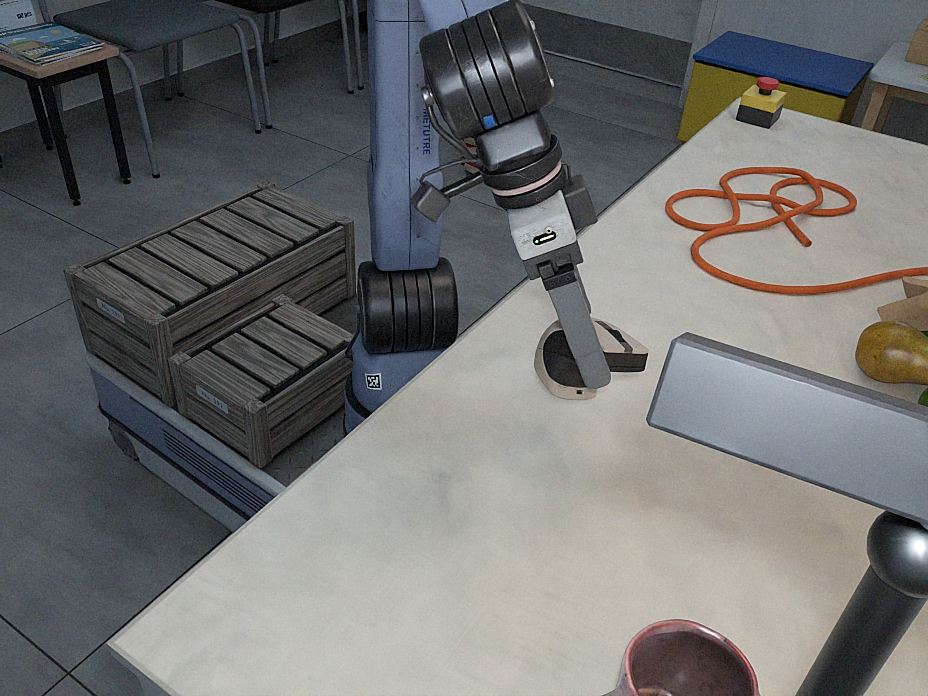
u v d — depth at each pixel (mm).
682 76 3740
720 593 731
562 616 704
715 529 790
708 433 237
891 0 2972
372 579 723
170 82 3353
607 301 1089
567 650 678
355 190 2813
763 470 856
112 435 1769
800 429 228
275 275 1601
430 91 642
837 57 3112
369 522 773
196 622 680
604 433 887
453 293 1193
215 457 1459
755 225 1259
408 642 676
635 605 717
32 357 2025
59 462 1758
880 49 3067
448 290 1192
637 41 3776
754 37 3256
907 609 249
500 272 2452
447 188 685
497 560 746
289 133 3153
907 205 1364
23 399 1905
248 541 748
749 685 556
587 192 685
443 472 829
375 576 725
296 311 1562
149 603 1500
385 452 846
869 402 222
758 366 231
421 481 817
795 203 1309
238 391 1374
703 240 1217
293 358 1450
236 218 1708
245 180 2827
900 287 1158
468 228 2650
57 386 1947
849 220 1310
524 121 647
